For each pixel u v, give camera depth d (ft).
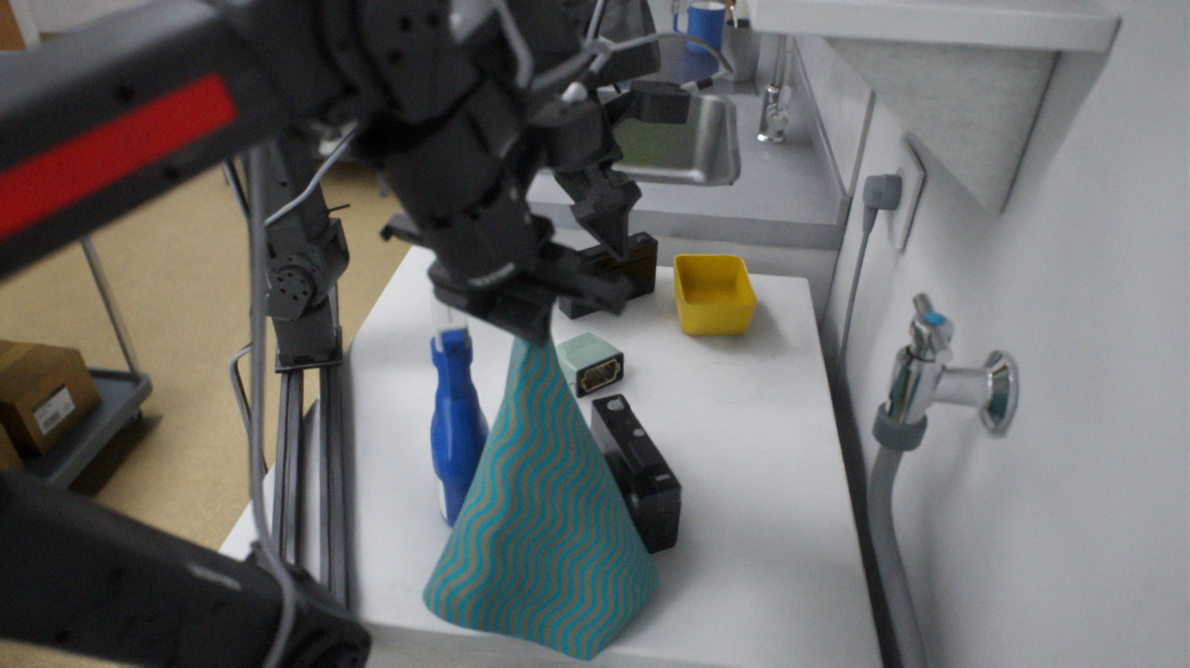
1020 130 1.757
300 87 0.981
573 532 1.882
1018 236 1.785
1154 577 1.203
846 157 3.527
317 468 2.485
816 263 3.666
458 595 1.796
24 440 5.761
